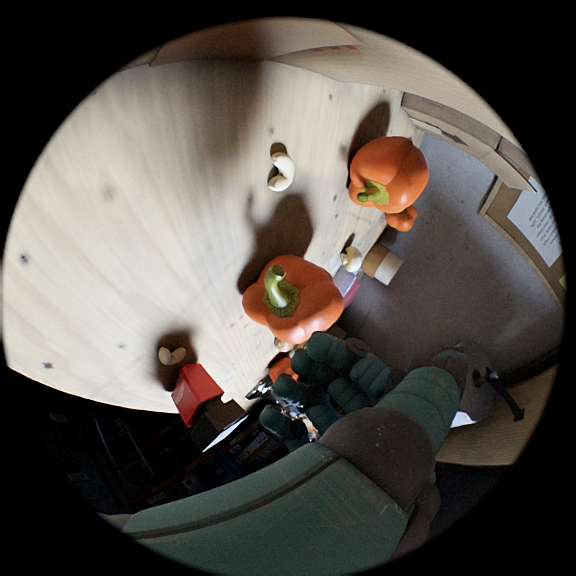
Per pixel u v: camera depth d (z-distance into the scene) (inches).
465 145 4.47
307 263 5.21
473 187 8.53
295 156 3.78
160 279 3.42
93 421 26.18
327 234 8.09
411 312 22.84
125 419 41.33
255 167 3.32
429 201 13.16
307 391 3.43
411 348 26.10
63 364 1.99
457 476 24.44
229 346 8.01
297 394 3.37
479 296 13.12
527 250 6.07
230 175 3.07
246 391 17.50
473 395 10.32
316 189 5.31
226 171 2.95
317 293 4.71
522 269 7.32
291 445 2.94
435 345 21.63
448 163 9.16
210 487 32.57
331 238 8.71
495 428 8.49
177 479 31.44
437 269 16.54
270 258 6.10
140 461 38.50
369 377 2.44
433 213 13.56
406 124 5.94
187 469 34.20
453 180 9.81
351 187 6.05
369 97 3.29
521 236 6.20
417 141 8.73
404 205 4.81
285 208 4.96
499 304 11.03
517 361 9.68
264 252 5.65
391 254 16.99
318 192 5.49
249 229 4.53
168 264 3.37
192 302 4.64
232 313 6.51
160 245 2.96
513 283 8.75
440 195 11.83
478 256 11.53
